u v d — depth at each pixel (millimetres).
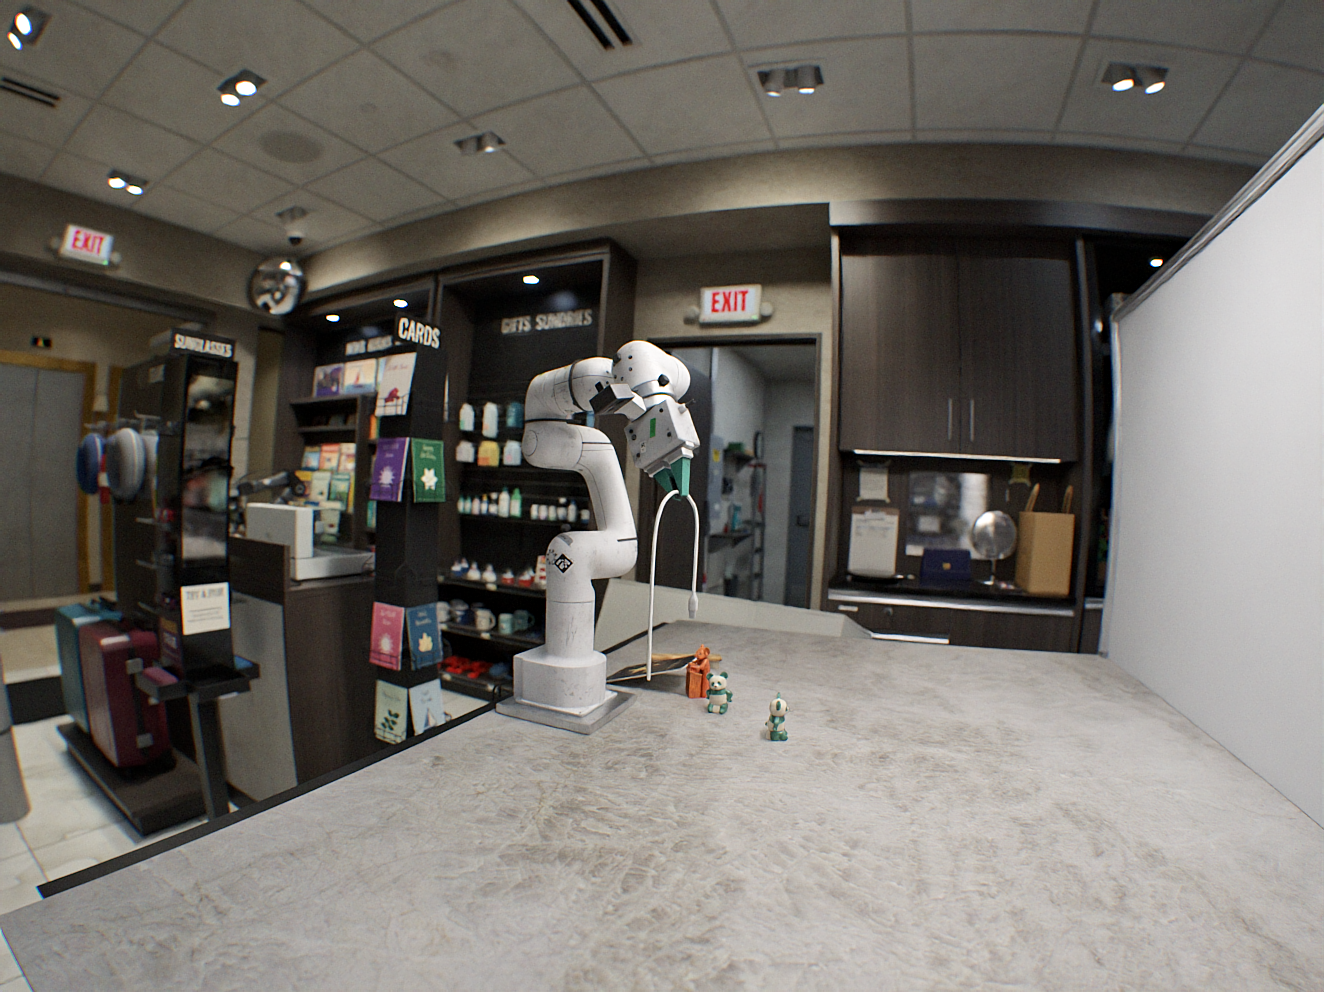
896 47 1671
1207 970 302
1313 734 501
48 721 1897
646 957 408
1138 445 1230
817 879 524
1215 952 318
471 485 3657
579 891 493
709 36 1727
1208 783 618
